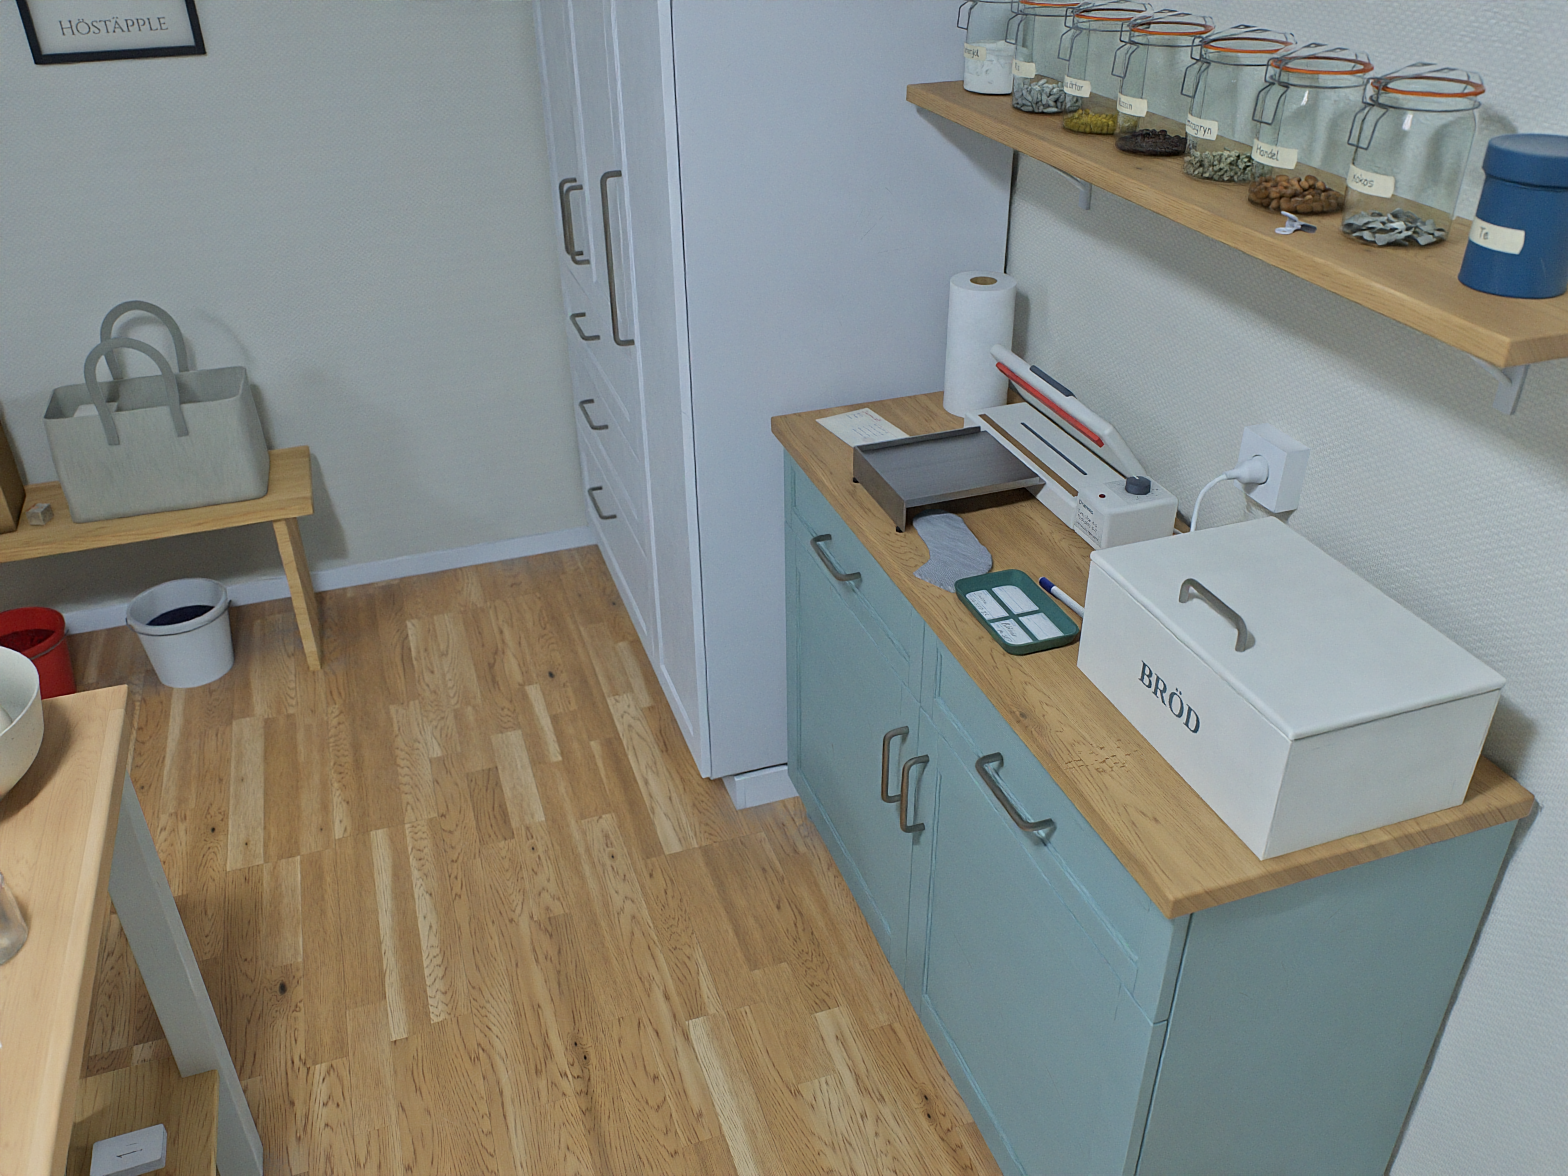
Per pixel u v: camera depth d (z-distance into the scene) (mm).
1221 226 1335
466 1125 2053
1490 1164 1536
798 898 2470
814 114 2012
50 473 3099
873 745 2083
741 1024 2217
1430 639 1313
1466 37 1284
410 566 3517
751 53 1934
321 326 3136
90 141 2784
